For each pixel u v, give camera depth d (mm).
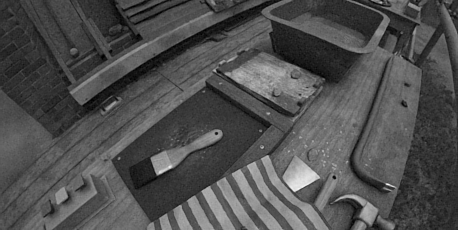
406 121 446
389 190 327
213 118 456
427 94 4977
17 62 925
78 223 306
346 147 410
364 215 292
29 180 1167
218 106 478
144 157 395
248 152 378
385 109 475
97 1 2087
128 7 1565
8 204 1007
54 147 1384
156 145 414
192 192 349
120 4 1545
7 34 779
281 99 446
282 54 606
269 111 440
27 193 1093
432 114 4390
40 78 1132
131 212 333
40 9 1547
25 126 1558
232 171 354
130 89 1801
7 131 1518
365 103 490
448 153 3616
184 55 2111
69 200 293
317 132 438
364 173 346
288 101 440
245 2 2326
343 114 468
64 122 1481
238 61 550
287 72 512
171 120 456
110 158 407
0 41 758
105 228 308
